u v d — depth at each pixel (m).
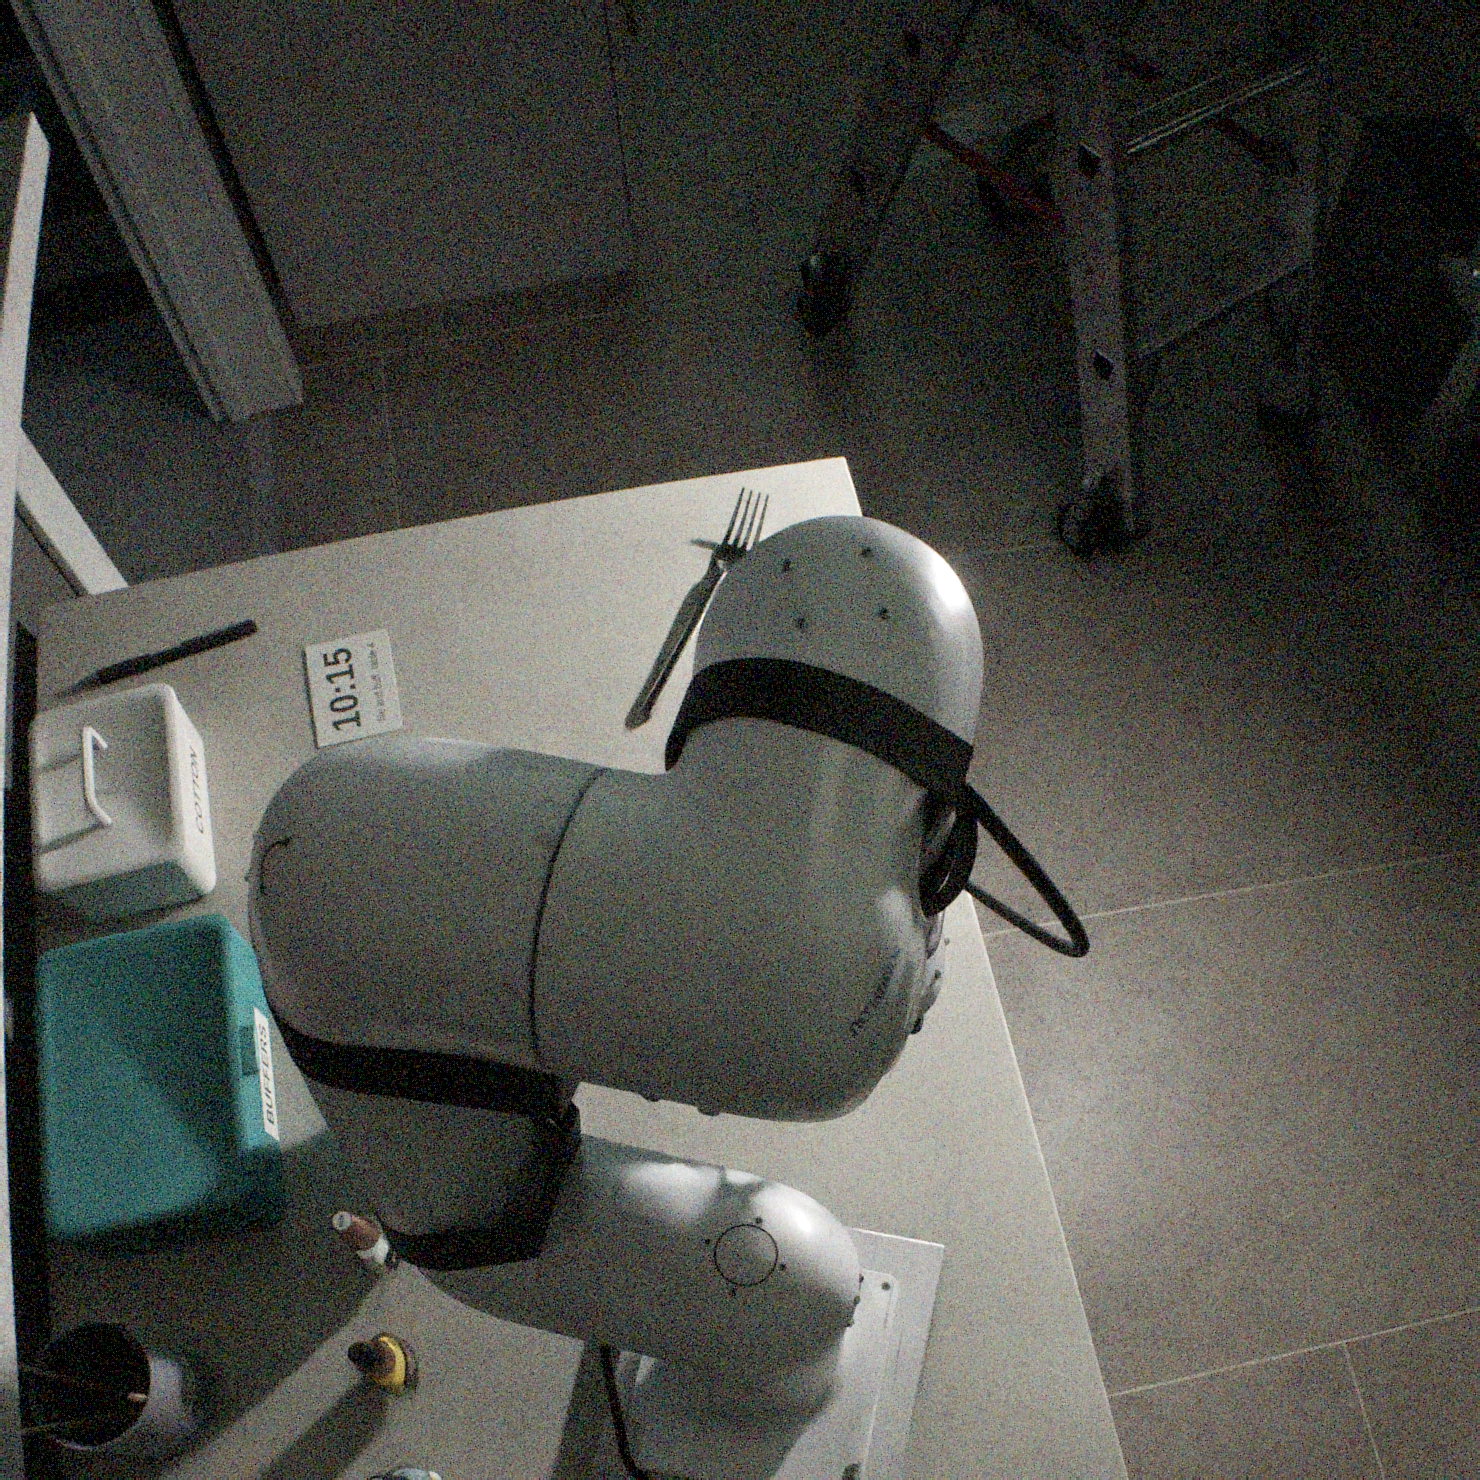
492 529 0.900
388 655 0.867
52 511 0.934
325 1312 0.747
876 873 0.289
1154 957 1.661
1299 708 1.773
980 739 1.740
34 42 1.256
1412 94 2.186
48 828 0.766
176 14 1.406
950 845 0.416
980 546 1.830
